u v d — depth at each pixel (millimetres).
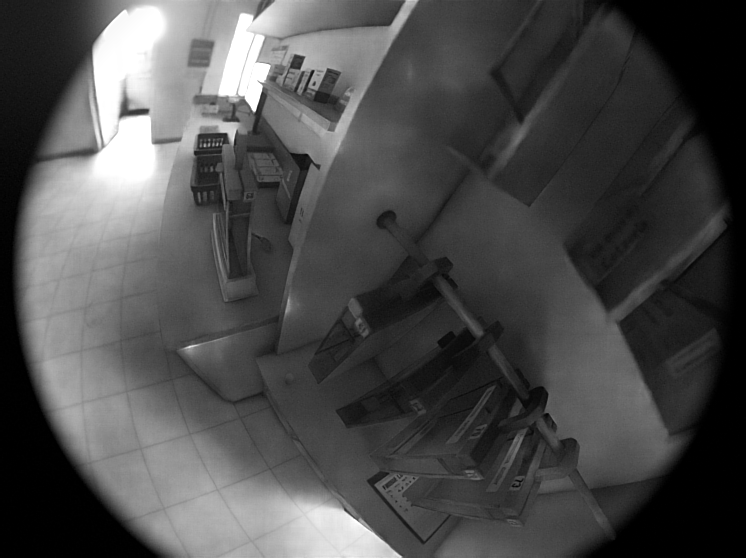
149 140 1866
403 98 180
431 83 174
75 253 657
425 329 525
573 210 245
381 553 521
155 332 864
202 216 538
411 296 296
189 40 1098
